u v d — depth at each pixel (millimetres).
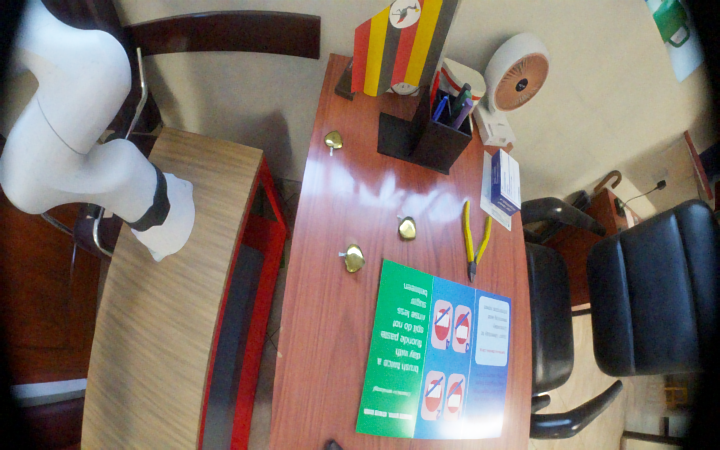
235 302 740
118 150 235
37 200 105
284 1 410
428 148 402
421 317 351
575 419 364
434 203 423
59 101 106
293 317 321
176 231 400
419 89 486
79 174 162
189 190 462
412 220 394
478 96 392
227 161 512
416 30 293
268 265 900
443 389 320
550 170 718
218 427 589
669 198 528
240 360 733
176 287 401
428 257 387
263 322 832
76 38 107
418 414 303
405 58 339
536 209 615
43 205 117
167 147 492
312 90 631
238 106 694
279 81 607
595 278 574
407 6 264
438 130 360
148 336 352
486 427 303
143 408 299
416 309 353
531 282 651
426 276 374
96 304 735
